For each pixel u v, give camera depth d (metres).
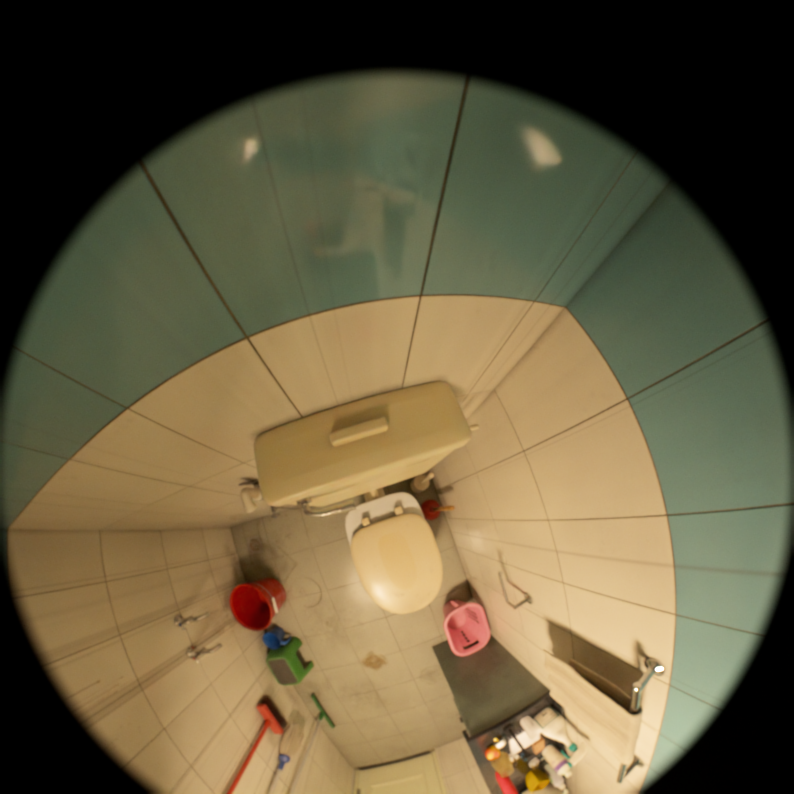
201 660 0.499
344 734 0.872
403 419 0.362
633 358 0.164
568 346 0.263
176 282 0.073
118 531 0.388
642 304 0.118
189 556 0.731
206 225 0.053
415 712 0.975
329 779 0.529
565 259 0.139
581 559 0.355
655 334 0.121
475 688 0.656
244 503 0.473
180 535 0.719
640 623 0.191
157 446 0.217
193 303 0.097
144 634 0.329
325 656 1.050
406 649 1.110
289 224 0.079
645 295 0.108
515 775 0.315
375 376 0.321
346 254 0.120
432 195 0.080
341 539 1.245
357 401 0.366
